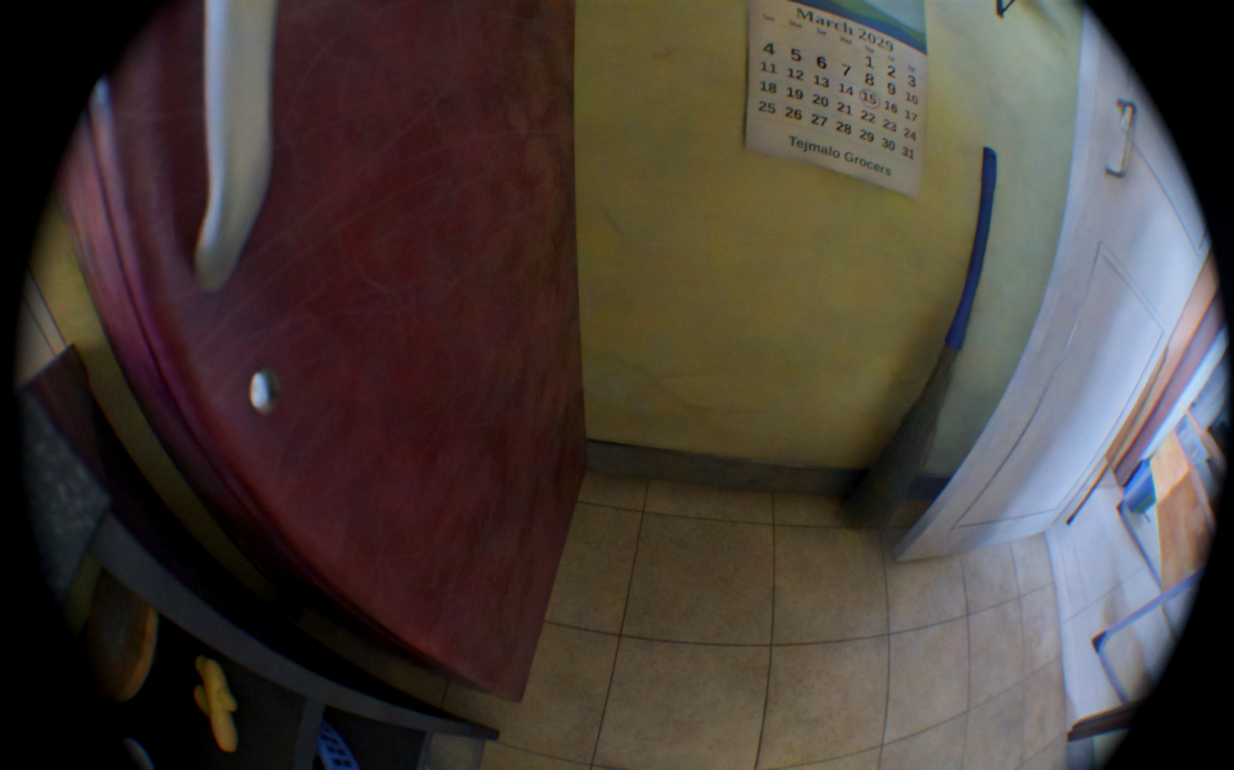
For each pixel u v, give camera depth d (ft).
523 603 1.692
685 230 2.024
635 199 1.955
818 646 2.189
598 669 2.180
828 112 1.397
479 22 0.597
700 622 2.423
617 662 2.220
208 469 0.418
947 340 1.852
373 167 0.516
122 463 0.363
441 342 0.890
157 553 0.224
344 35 0.276
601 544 2.875
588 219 2.067
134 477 0.443
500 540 1.384
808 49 1.182
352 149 0.446
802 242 1.927
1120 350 0.829
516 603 1.592
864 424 2.628
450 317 0.913
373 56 0.371
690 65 1.415
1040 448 1.576
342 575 0.562
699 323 2.376
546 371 1.736
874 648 2.078
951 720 1.313
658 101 1.580
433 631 0.886
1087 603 1.269
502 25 0.694
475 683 1.226
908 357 2.203
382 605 0.676
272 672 0.401
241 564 1.558
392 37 0.382
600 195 1.967
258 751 0.281
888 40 0.953
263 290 0.358
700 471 3.158
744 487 3.208
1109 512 1.958
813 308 2.162
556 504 2.161
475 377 1.092
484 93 0.774
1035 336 1.203
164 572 0.206
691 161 1.769
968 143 1.170
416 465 0.833
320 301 0.486
